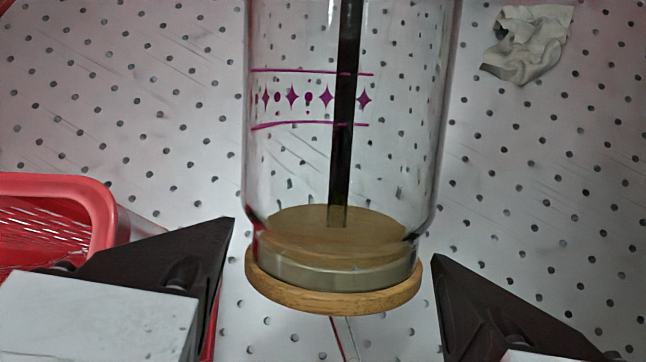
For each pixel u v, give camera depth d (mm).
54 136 414
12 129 416
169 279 124
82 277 112
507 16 435
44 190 177
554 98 423
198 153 410
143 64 433
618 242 387
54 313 100
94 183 177
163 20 446
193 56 435
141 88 427
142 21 446
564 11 436
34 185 178
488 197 398
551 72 430
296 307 157
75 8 450
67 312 101
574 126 415
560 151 409
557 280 379
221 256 148
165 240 142
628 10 447
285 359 364
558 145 411
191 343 112
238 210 396
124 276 117
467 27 443
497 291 155
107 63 434
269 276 165
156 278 119
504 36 440
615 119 419
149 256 130
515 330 134
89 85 428
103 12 449
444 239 389
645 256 384
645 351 364
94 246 172
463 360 141
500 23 430
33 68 433
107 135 414
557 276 380
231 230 167
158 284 116
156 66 433
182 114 420
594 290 377
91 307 103
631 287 378
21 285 104
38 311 99
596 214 394
